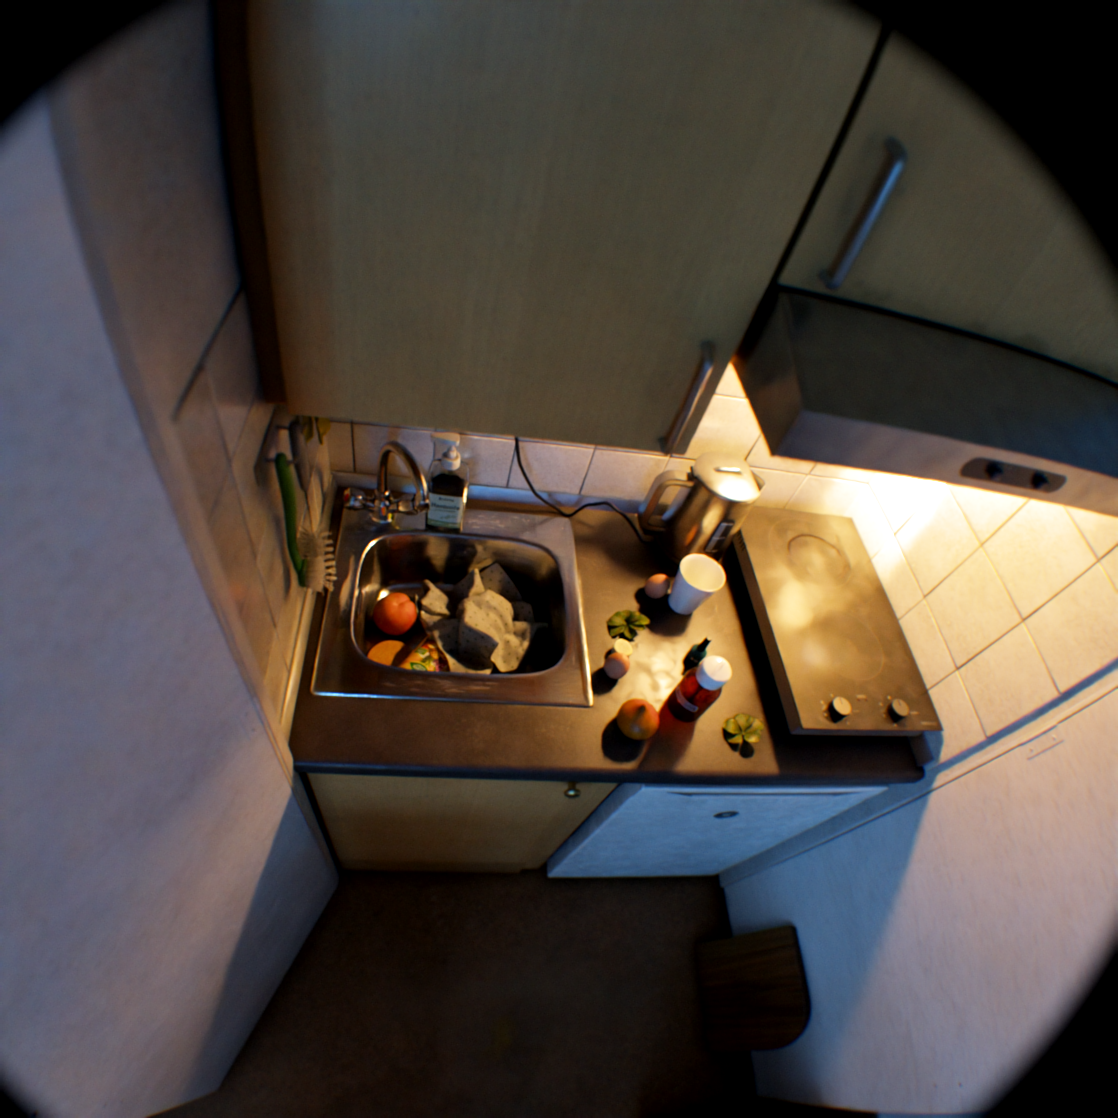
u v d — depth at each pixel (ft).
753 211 1.657
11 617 1.024
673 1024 4.920
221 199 1.606
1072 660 2.531
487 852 4.731
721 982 4.891
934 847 3.261
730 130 1.478
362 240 1.719
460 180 1.590
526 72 1.372
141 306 1.244
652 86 1.396
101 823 1.545
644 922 5.390
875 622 3.646
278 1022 4.509
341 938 4.950
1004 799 2.842
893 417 1.761
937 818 3.269
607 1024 4.860
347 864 5.097
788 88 1.380
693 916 5.477
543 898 5.389
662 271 1.816
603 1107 4.488
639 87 1.399
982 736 3.014
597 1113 4.458
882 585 3.846
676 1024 4.923
